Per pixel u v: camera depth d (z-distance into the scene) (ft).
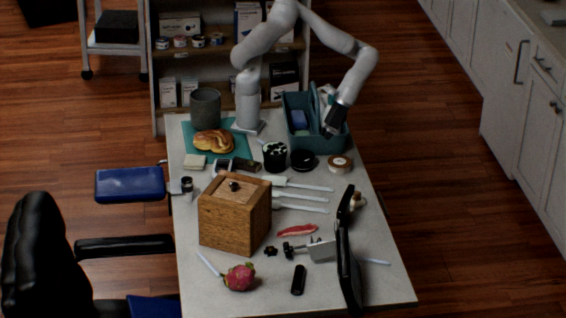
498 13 15.057
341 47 10.114
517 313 12.585
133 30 17.515
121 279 13.042
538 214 13.924
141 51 17.529
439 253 13.681
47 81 17.916
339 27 20.195
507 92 14.945
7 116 16.770
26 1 19.711
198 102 11.432
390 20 20.577
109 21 17.765
